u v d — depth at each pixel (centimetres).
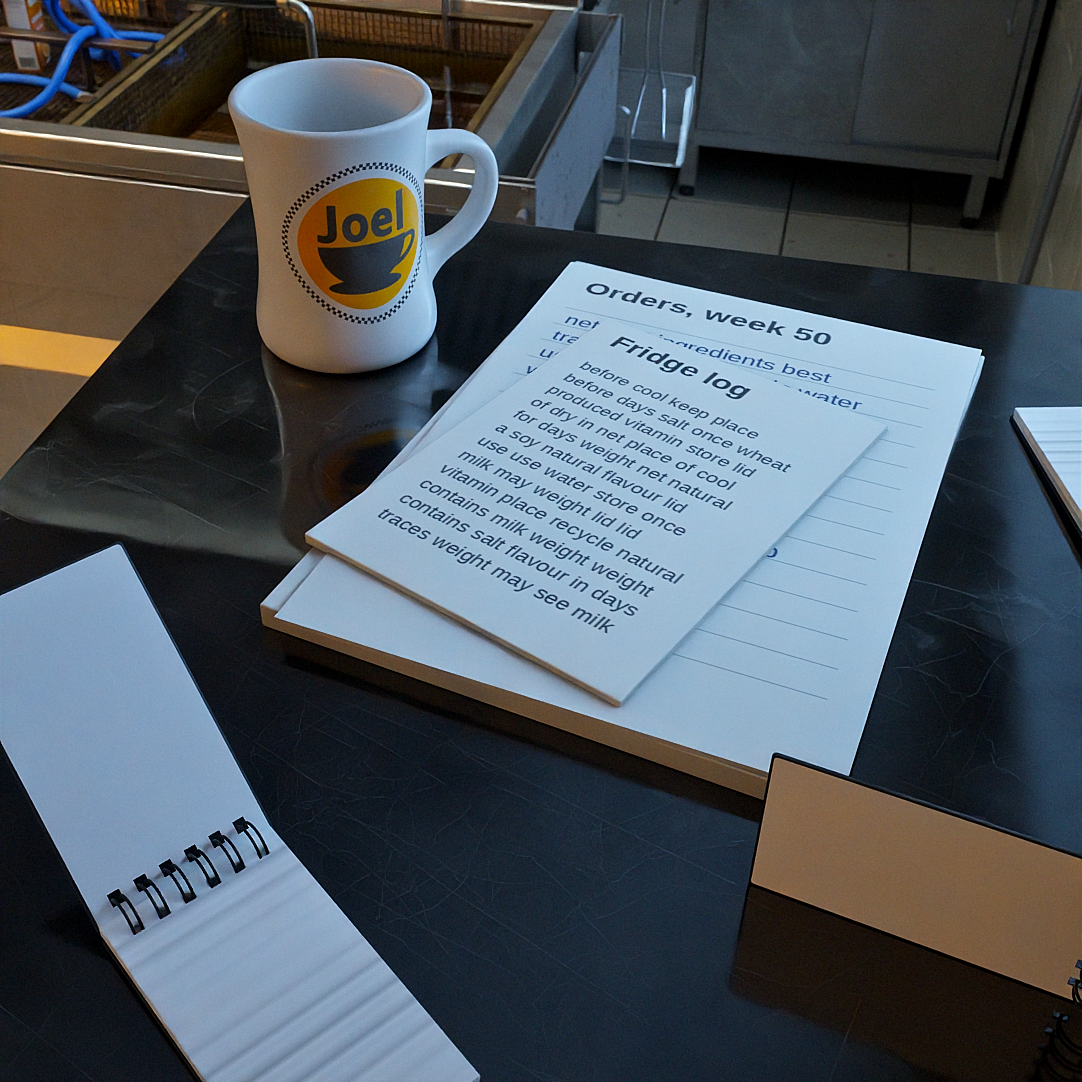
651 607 50.7
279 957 39.9
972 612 53.3
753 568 52.9
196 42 190.1
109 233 162.1
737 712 47.1
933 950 41.5
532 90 172.0
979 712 49.2
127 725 42.4
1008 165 338.8
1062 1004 40.2
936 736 48.2
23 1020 39.1
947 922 40.5
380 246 61.9
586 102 174.9
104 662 42.5
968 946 40.7
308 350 64.3
